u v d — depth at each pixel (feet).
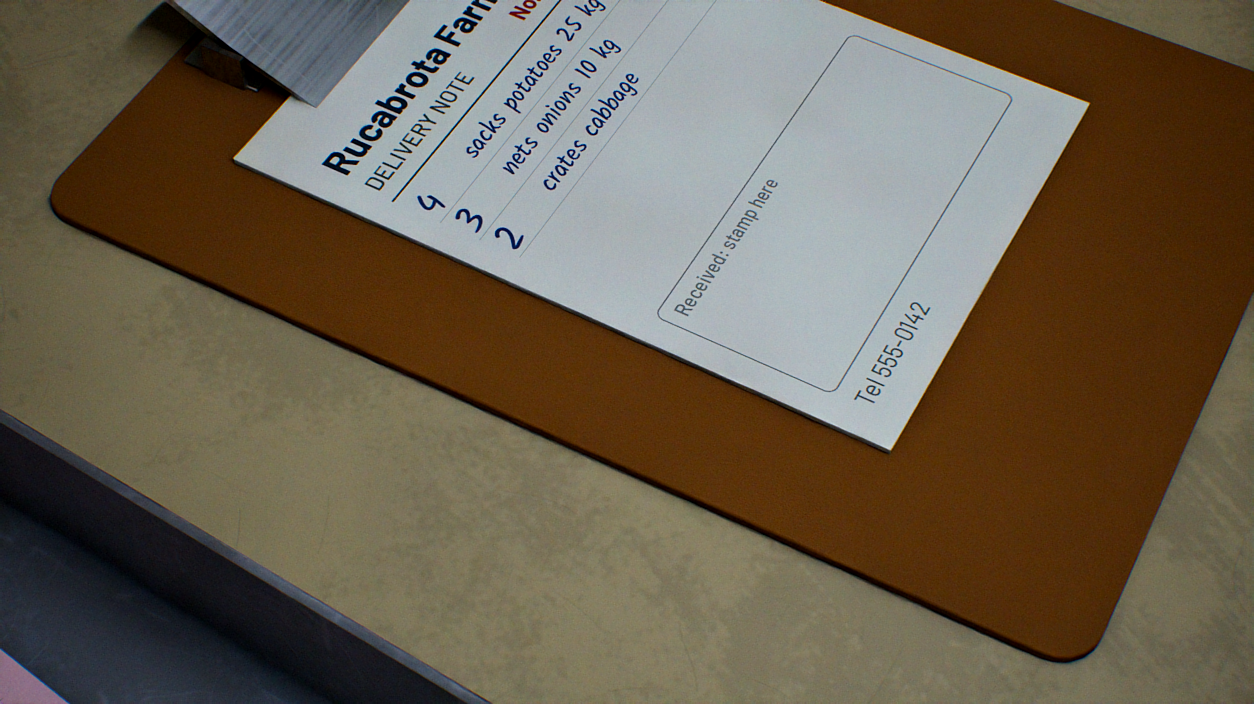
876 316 1.900
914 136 2.040
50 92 2.077
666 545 1.765
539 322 1.897
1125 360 1.884
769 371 1.859
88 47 2.117
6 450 1.666
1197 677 1.697
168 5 2.157
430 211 1.967
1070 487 1.797
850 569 1.745
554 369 1.864
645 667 1.692
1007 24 2.151
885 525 1.769
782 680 1.688
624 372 1.864
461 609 1.722
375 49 2.099
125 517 1.619
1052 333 1.901
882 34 2.128
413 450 1.819
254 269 1.928
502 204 1.975
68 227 1.968
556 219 1.964
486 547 1.760
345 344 1.881
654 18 2.136
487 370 1.862
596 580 1.742
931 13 2.159
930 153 2.027
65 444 1.815
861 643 1.710
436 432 1.832
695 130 2.039
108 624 1.691
